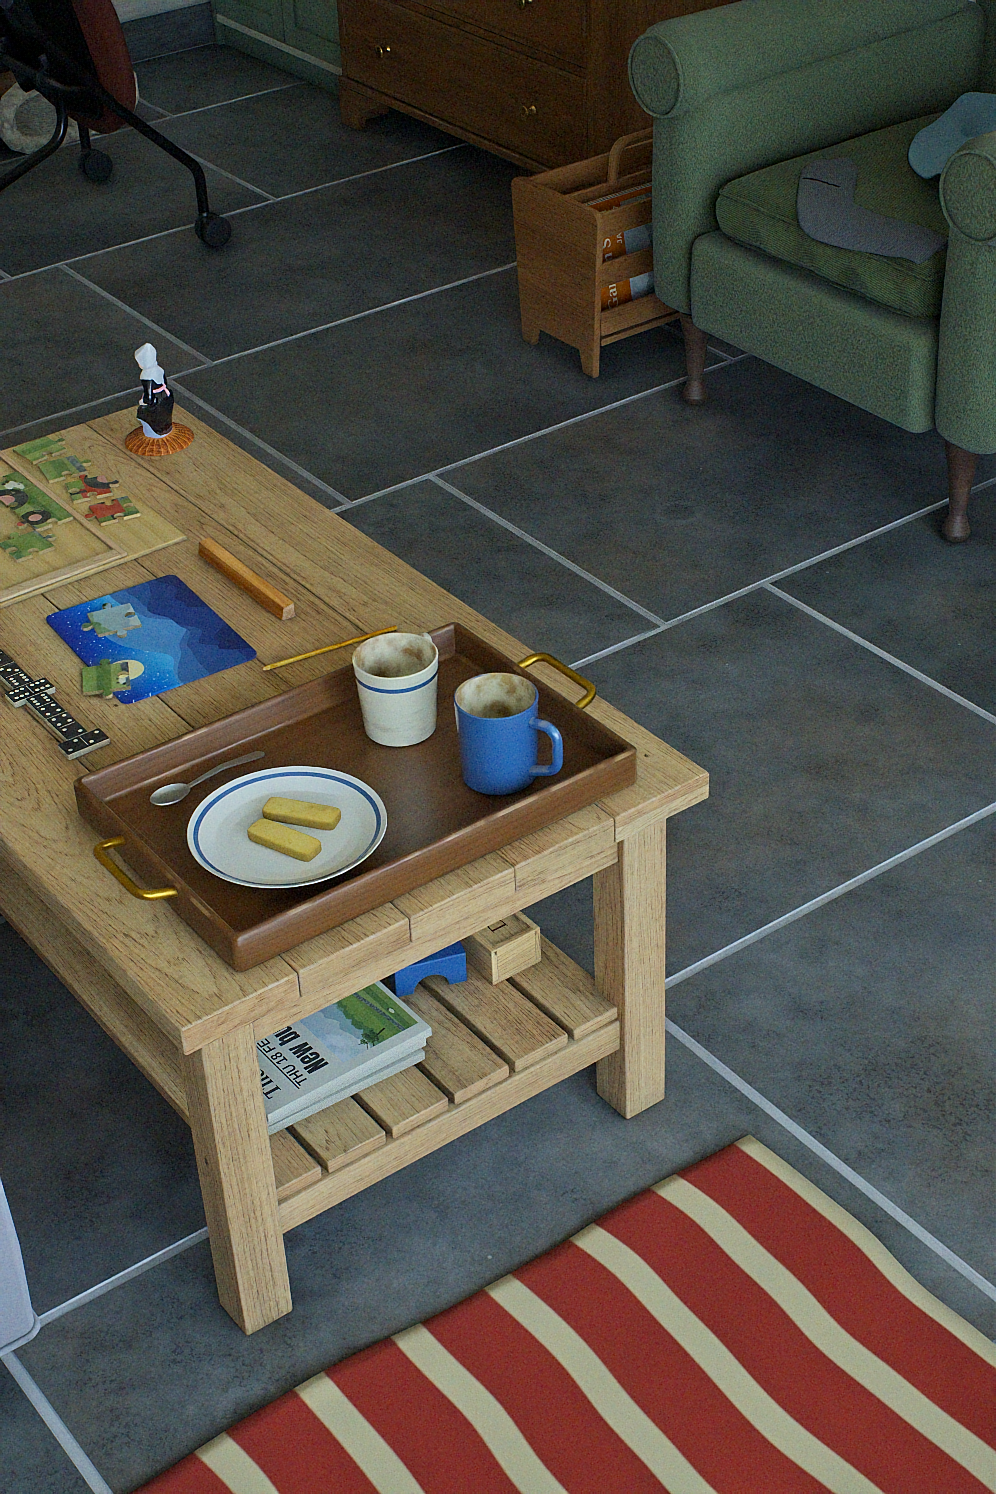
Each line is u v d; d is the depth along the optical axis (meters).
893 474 3.610
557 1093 2.473
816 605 3.291
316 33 5.190
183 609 2.479
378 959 2.025
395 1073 2.283
